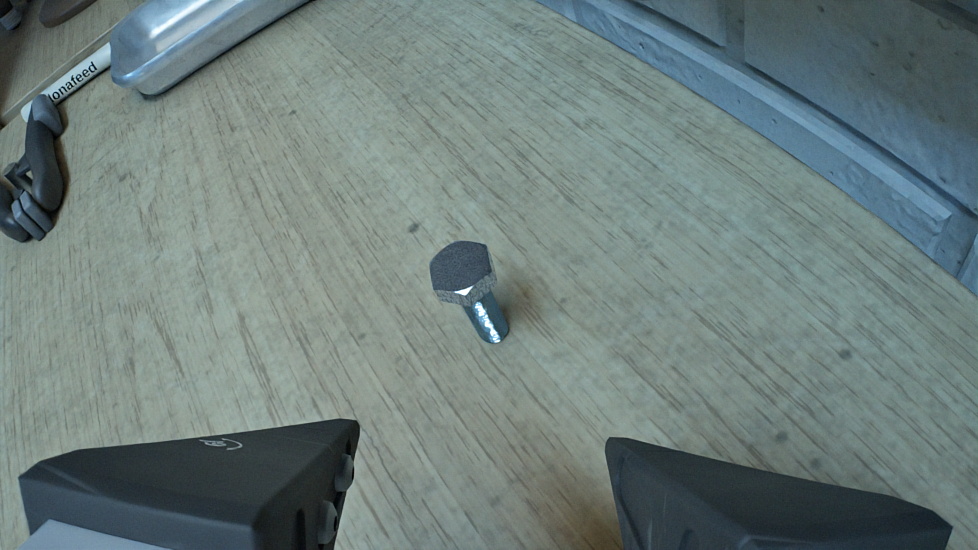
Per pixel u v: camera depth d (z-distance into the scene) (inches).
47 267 12.20
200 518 2.01
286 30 14.75
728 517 2.38
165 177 12.58
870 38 6.90
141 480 2.20
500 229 9.19
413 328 8.61
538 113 10.40
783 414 6.52
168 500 2.08
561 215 9.03
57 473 2.08
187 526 2.01
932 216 7.62
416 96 11.58
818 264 7.42
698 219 8.34
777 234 7.85
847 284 7.14
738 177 8.54
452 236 9.36
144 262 11.16
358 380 8.36
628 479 3.86
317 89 12.71
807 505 2.52
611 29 12.48
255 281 9.98
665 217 8.51
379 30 13.40
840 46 7.48
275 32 14.87
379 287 9.19
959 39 5.66
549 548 6.44
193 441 3.05
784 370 6.80
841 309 6.99
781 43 8.50
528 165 9.77
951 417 5.79
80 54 20.65
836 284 7.19
